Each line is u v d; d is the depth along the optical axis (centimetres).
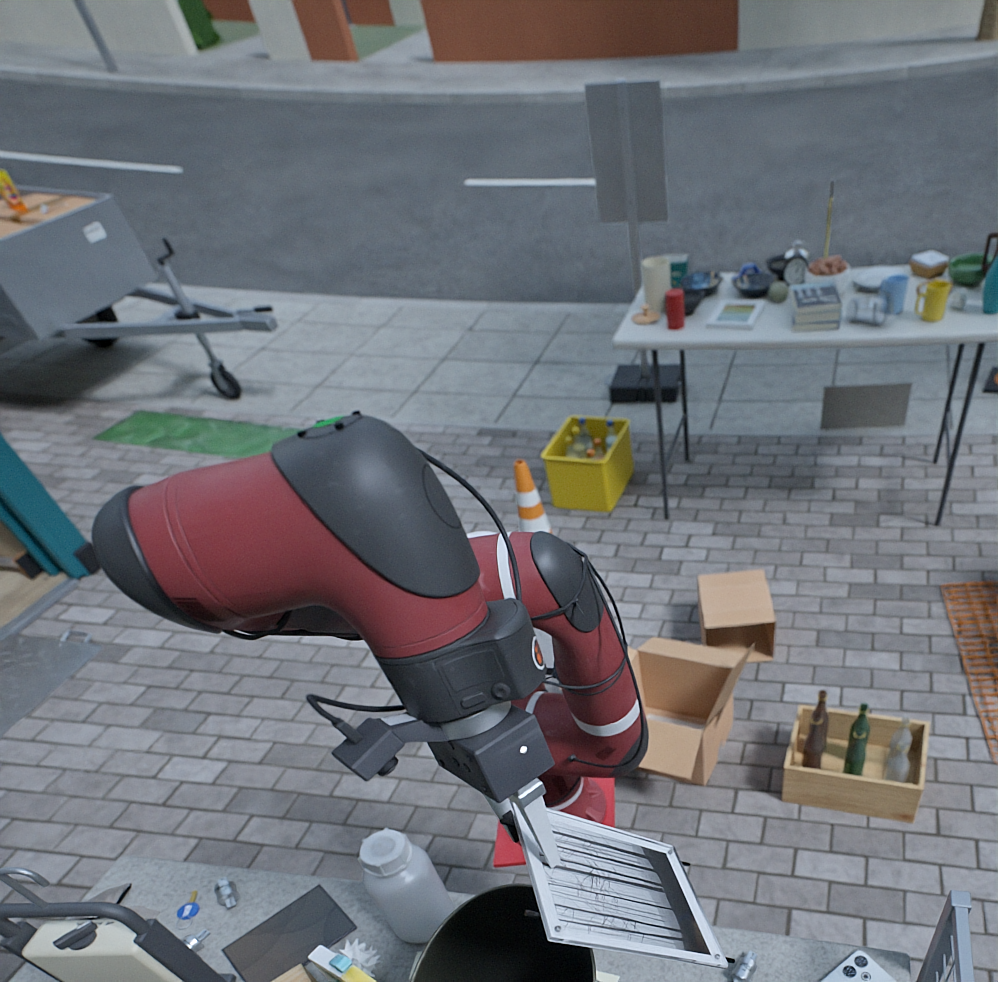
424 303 549.4
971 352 439.4
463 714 51.8
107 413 449.2
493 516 57.0
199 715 280.1
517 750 54.5
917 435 383.8
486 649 49.6
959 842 222.4
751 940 116.0
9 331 405.8
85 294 426.1
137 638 312.1
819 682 271.7
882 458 372.6
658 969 113.8
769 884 216.8
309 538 43.9
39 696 290.4
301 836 240.0
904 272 306.2
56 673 298.4
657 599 310.8
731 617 270.7
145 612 323.5
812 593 306.6
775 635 273.0
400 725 51.7
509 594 82.4
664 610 305.8
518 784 55.5
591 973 88.5
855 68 927.0
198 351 505.5
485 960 94.6
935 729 252.7
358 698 281.6
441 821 240.1
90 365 493.1
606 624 93.5
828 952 113.9
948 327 276.9
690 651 251.2
